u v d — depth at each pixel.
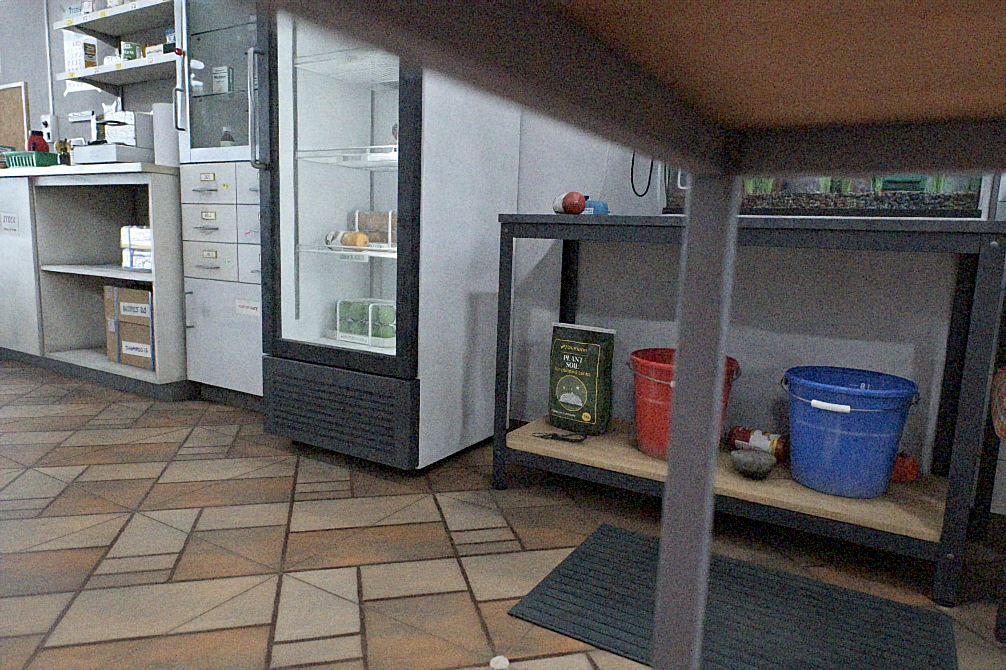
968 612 1.257
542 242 2.115
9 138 3.780
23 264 2.903
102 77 3.014
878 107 0.352
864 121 0.392
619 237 1.534
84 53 3.079
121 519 1.529
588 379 1.811
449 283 1.837
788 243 1.349
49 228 2.888
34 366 3.092
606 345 1.791
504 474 1.770
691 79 0.305
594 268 2.033
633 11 0.217
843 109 0.360
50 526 1.482
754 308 1.804
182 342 2.563
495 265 2.039
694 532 0.474
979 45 0.241
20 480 1.737
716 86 0.317
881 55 0.257
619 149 1.952
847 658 1.095
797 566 1.415
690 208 0.451
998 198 1.501
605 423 1.846
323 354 1.883
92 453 1.958
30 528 1.469
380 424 1.798
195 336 2.517
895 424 1.404
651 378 1.602
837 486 1.444
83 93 3.369
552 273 2.108
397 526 1.541
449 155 1.776
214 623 1.141
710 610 1.225
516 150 2.078
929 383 1.613
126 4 2.725
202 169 2.391
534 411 2.197
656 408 1.627
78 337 3.038
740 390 1.846
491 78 0.190
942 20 0.216
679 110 0.338
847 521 1.352
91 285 3.064
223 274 2.393
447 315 1.844
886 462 1.427
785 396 1.787
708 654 1.093
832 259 1.694
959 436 1.233
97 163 2.559
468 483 1.823
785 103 0.350
